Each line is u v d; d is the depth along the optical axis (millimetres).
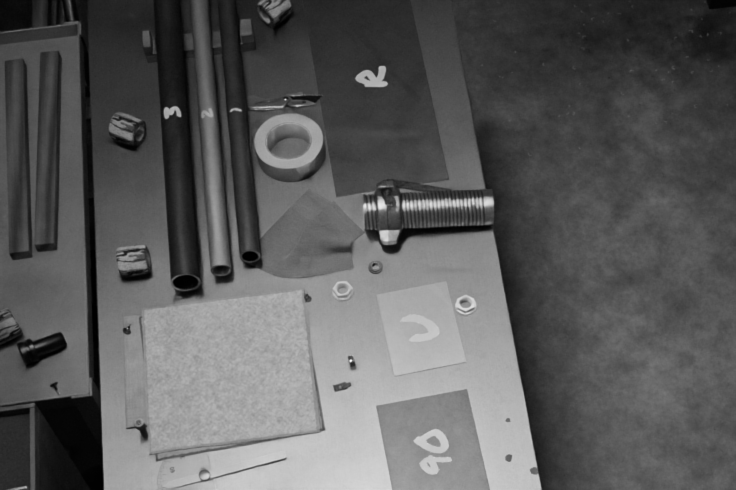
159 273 2276
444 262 2285
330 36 2496
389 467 2118
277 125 2362
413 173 2362
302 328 2221
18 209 2378
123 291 2261
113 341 2220
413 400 2168
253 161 2376
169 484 2104
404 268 2280
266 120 2415
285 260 2275
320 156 2350
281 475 2115
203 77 2388
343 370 2196
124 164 2373
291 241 2302
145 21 2514
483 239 2305
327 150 2386
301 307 2237
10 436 2017
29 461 1999
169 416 2151
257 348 2205
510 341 2219
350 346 2215
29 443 2012
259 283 2267
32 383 2254
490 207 2267
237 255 2291
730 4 3631
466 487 2103
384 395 2176
